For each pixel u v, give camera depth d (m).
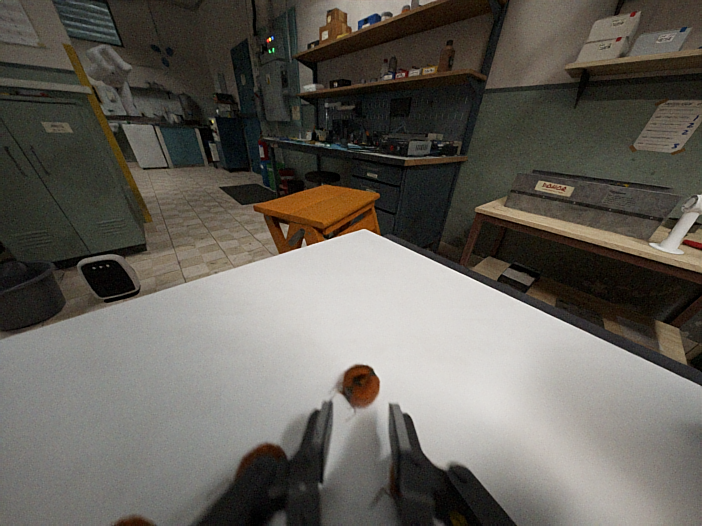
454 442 0.159
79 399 0.171
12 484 0.129
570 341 0.245
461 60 1.426
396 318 0.263
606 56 0.894
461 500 0.088
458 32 1.391
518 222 0.959
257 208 0.710
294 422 0.165
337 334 0.238
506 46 1.247
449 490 0.094
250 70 3.585
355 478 0.140
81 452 0.144
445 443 0.158
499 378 0.203
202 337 0.227
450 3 1.181
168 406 0.170
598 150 1.115
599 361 0.224
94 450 0.145
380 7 1.705
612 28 0.864
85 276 1.156
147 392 0.178
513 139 1.356
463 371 0.207
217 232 2.134
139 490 0.130
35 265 1.164
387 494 0.134
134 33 4.151
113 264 1.200
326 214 0.670
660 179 1.003
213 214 2.551
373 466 0.145
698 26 0.828
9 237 1.280
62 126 1.243
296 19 2.432
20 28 1.269
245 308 0.265
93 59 1.655
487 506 0.084
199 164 5.211
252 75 3.596
